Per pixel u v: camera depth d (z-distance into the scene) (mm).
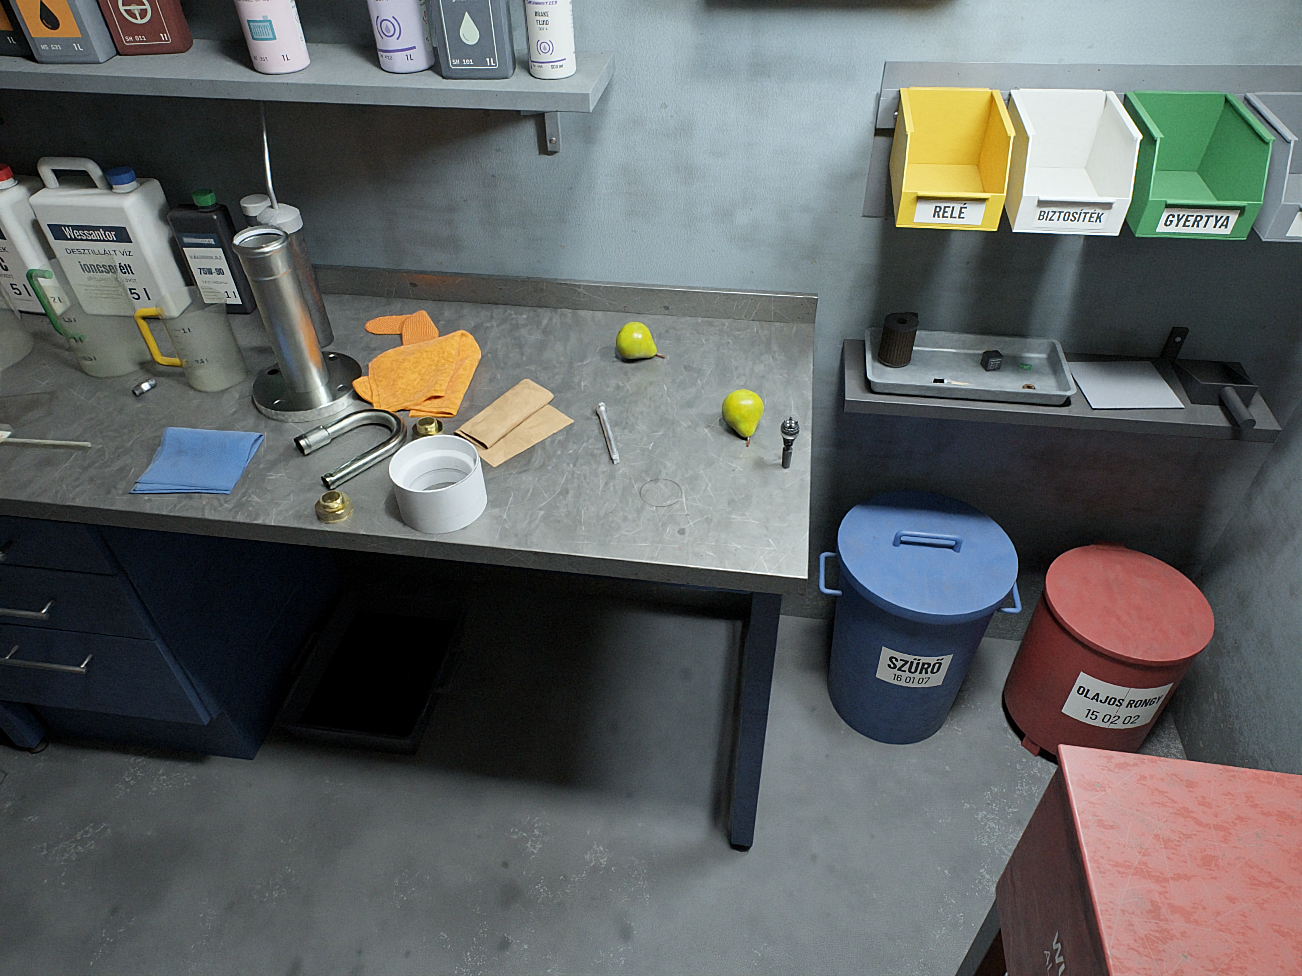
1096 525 1975
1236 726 1817
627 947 1724
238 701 1970
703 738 2066
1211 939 823
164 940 1759
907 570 1770
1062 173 1460
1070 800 929
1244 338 1636
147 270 1726
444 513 1291
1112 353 1696
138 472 1439
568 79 1362
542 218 1699
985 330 1706
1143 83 1388
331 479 1381
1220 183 1365
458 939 1743
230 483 1406
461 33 1325
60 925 1788
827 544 2144
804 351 1664
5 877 1865
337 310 1819
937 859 1840
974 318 1693
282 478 1420
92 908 1810
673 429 1493
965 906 1769
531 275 1785
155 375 1651
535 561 1298
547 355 1674
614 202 1654
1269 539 1757
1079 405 1565
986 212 1311
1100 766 955
